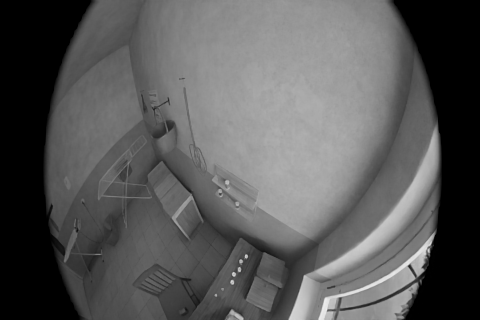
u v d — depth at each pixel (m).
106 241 0.953
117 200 1.549
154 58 0.613
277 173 0.513
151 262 1.283
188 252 1.522
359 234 0.237
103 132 0.992
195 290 1.190
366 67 0.125
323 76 0.230
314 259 0.525
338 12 0.098
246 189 0.690
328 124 0.287
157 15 0.352
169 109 0.835
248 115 0.455
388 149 0.152
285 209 0.595
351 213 0.336
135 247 1.341
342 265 0.312
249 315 0.607
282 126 0.394
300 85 0.287
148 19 0.394
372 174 0.227
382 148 0.172
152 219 1.761
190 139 0.841
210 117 0.590
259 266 0.744
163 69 0.618
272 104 0.375
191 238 1.668
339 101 0.232
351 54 0.141
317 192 0.425
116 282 0.762
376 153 0.195
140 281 0.552
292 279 0.692
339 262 0.317
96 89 0.579
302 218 0.548
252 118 0.452
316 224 0.505
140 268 1.152
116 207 1.529
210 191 1.088
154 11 0.333
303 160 0.404
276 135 0.427
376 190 0.202
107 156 1.185
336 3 0.084
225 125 0.557
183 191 1.422
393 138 0.126
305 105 0.308
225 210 1.098
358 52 0.123
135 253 1.275
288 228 0.661
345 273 0.319
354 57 0.139
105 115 0.947
